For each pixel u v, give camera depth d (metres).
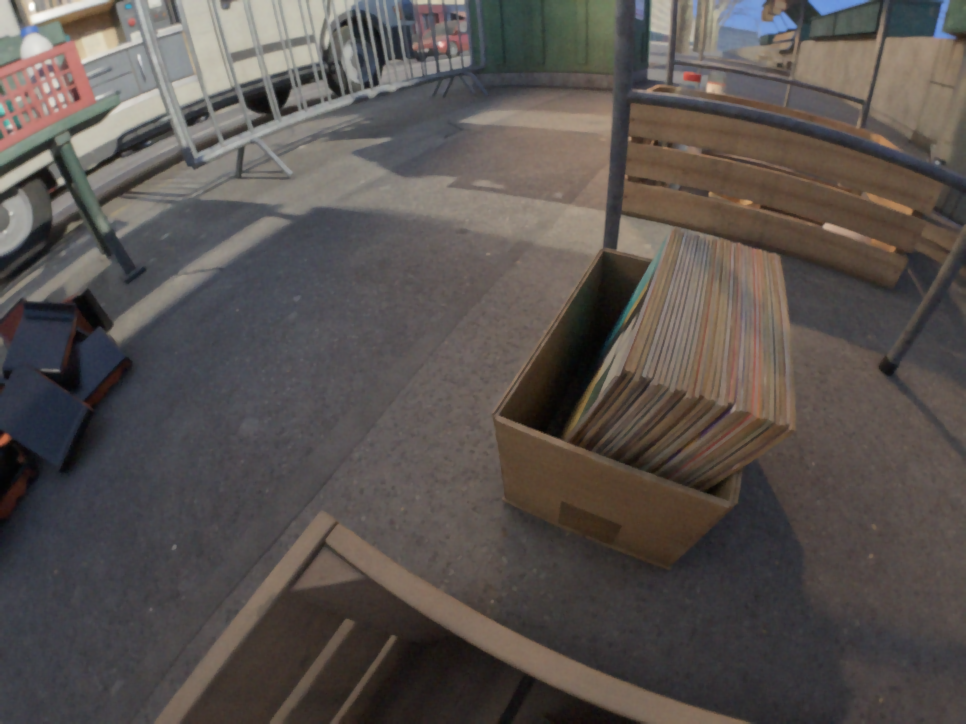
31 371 0.335
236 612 0.251
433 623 0.185
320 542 0.116
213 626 0.239
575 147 1.084
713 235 0.642
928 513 0.237
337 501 0.332
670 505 0.201
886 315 0.451
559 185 0.845
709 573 0.257
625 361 0.196
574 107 1.626
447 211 0.778
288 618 0.107
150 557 0.279
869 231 0.467
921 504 0.246
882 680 0.155
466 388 0.424
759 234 0.589
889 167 0.391
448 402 0.412
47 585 0.231
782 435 0.157
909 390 0.346
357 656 0.157
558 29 1.988
